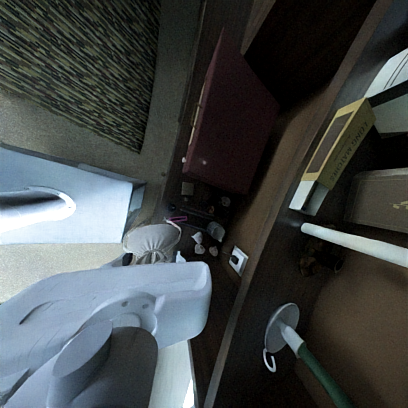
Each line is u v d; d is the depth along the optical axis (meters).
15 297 0.133
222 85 0.419
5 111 0.858
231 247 0.705
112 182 0.514
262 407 0.299
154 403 1.168
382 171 0.249
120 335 0.091
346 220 0.299
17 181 0.435
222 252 0.769
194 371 0.298
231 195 0.732
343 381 0.319
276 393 0.326
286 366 0.357
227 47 0.403
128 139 1.063
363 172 0.266
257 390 0.307
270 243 0.214
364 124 0.190
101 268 0.167
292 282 0.282
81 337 0.078
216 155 0.467
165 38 1.046
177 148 0.540
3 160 0.420
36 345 0.103
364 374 0.300
